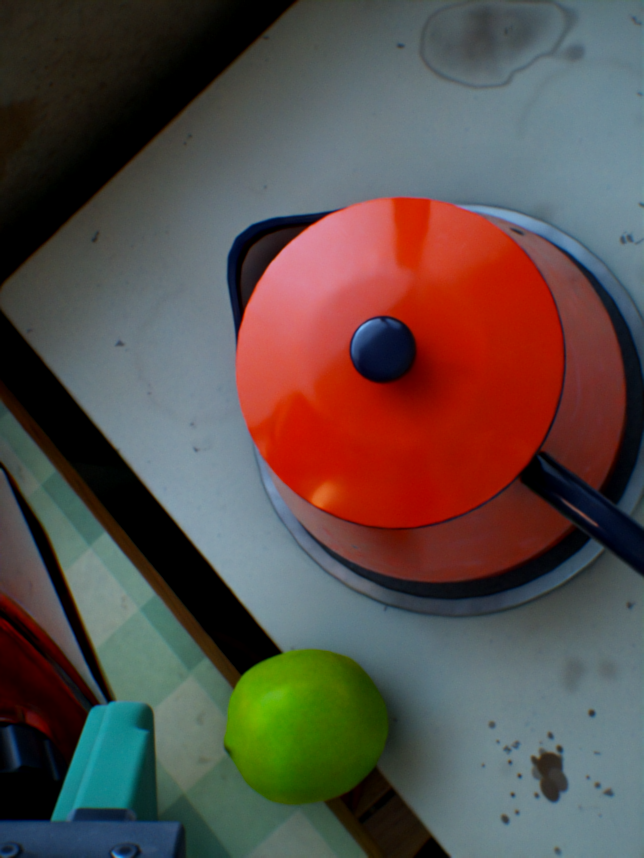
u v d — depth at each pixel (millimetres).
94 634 676
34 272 713
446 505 504
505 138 666
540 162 661
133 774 243
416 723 645
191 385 688
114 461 986
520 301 504
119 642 673
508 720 636
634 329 638
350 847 637
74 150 736
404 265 510
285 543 668
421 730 644
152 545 1468
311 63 692
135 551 697
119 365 697
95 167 765
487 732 637
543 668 635
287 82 694
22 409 722
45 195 752
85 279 707
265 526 671
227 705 658
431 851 774
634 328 638
